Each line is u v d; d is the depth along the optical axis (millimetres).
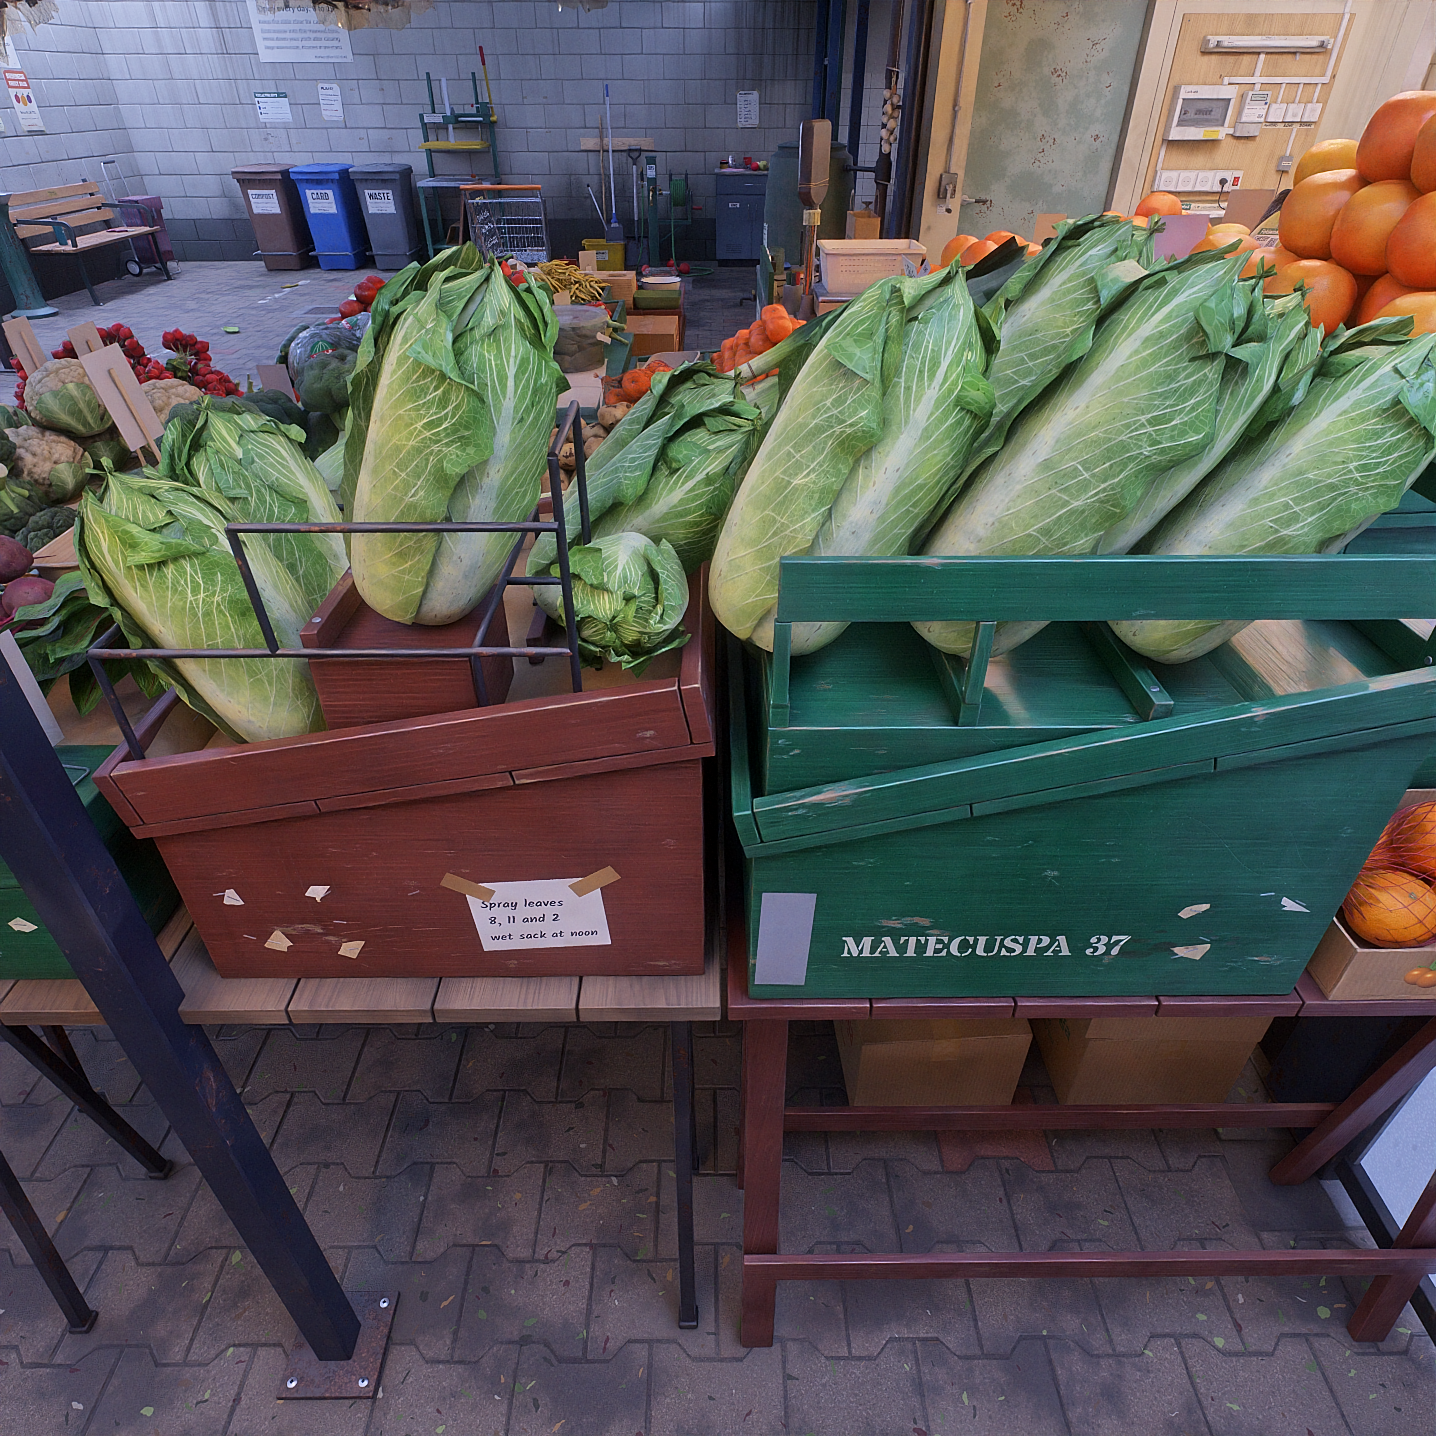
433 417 614
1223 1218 1516
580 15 8525
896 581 654
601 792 797
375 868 848
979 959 884
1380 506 651
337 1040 1798
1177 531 711
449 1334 1375
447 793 784
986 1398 1308
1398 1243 1274
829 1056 1768
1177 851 802
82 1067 1749
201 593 706
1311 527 662
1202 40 4643
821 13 8419
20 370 2144
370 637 764
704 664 772
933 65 4709
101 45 8626
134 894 945
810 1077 1731
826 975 896
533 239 9610
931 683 788
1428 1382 1324
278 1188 1116
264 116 8955
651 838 829
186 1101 948
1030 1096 1698
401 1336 1373
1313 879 824
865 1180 1568
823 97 8800
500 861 844
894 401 631
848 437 637
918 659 821
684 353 2432
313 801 789
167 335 2208
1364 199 1008
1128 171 4991
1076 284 774
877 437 633
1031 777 739
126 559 683
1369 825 786
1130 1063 1589
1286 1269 1253
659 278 3680
